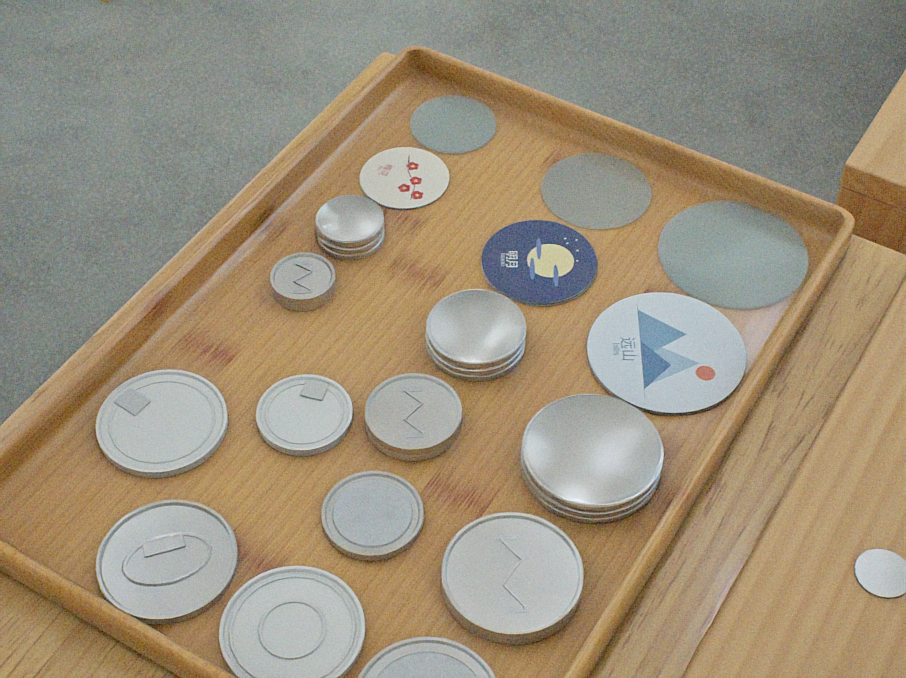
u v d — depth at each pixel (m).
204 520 0.597
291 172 0.716
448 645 0.560
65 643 0.569
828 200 1.889
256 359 0.656
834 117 1.996
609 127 0.738
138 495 0.608
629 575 0.564
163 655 0.548
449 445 0.624
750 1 2.165
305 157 0.722
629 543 0.594
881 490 0.600
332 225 0.694
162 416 0.632
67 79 2.041
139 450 0.620
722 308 0.678
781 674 0.546
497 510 0.604
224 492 0.609
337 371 0.652
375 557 0.586
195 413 0.633
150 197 1.887
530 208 0.721
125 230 1.848
